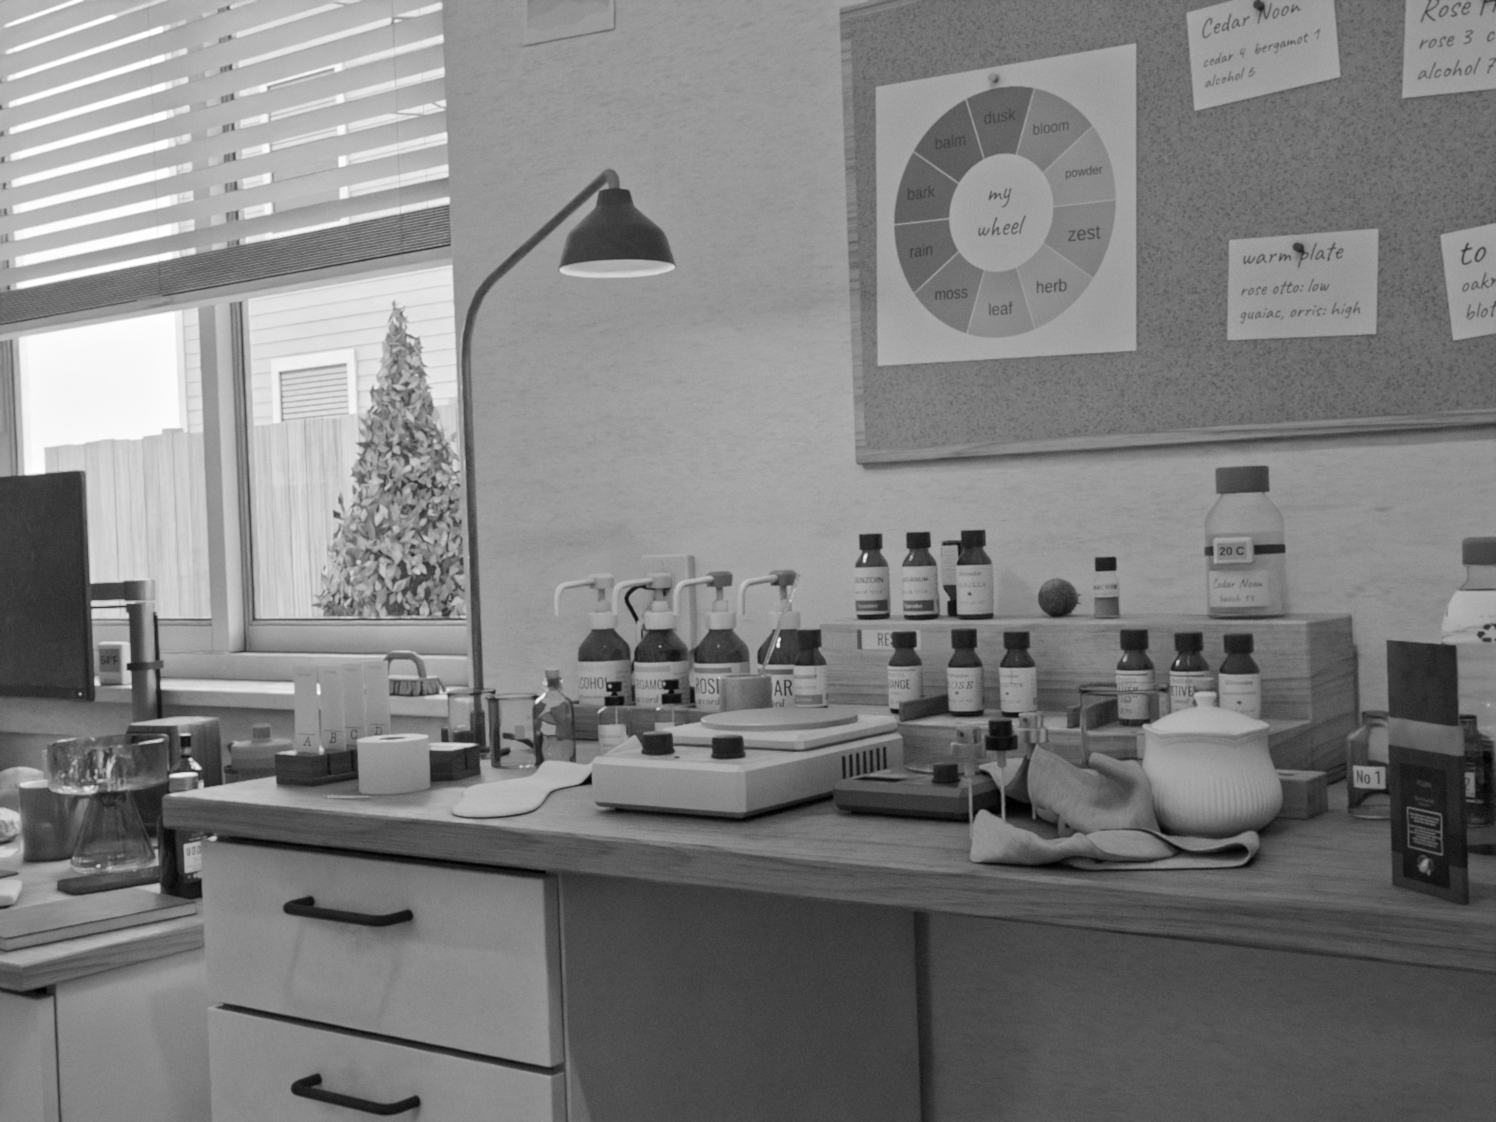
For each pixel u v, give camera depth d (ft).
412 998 5.095
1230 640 4.929
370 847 5.051
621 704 5.852
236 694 8.452
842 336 6.524
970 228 6.147
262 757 6.682
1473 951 3.287
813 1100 5.770
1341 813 4.463
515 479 7.515
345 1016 5.268
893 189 6.323
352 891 5.230
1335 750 5.253
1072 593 5.786
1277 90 5.500
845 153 6.441
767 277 6.712
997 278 6.093
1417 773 3.498
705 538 6.930
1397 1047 5.432
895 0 6.295
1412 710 3.509
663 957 5.171
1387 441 5.385
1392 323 5.324
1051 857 3.860
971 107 6.128
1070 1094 6.089
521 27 7.402
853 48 6.404
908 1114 6.238
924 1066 6.429
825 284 6.559
